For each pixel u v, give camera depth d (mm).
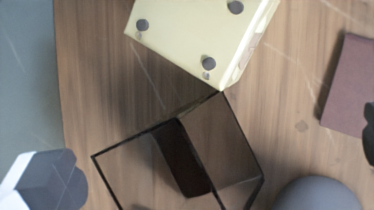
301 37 232
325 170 250
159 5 221
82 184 97
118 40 292
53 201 81
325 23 223
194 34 217
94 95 318
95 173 346
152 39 229
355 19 214
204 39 215
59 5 307
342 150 241
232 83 240
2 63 271
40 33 304
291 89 244
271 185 271
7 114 283
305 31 230
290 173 262
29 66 299
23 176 83
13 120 290
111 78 305
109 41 296
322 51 229
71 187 92
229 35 208
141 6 226
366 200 243
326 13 221
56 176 84
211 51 215
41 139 324
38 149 322
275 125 257
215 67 217
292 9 229
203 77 225
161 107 292
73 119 338
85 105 326
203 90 273
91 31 300
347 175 244
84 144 341
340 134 239
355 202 235
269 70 247
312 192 230
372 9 208
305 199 223
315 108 241
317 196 225
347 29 218
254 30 207
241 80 258
